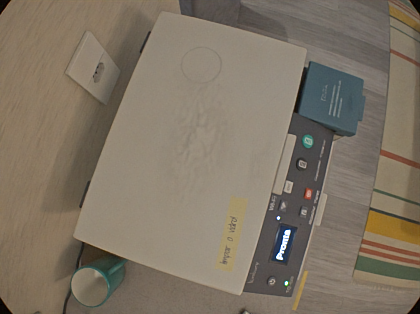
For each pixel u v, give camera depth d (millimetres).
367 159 1277
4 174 233
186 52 330
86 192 304
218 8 1035
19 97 226
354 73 1363
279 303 448
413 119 1311
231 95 319
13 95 217
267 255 311
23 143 252
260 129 311
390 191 1242
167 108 316
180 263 284
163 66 326
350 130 340
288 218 324
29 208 289
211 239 289
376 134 1300
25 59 217
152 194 298
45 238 340
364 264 1180
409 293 1143
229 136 310
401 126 1304
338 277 1176
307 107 346
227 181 300
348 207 1235
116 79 406
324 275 1179
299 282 455
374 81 1355
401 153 1277
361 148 1287
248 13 1431
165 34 335
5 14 165
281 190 299
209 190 298
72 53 286
